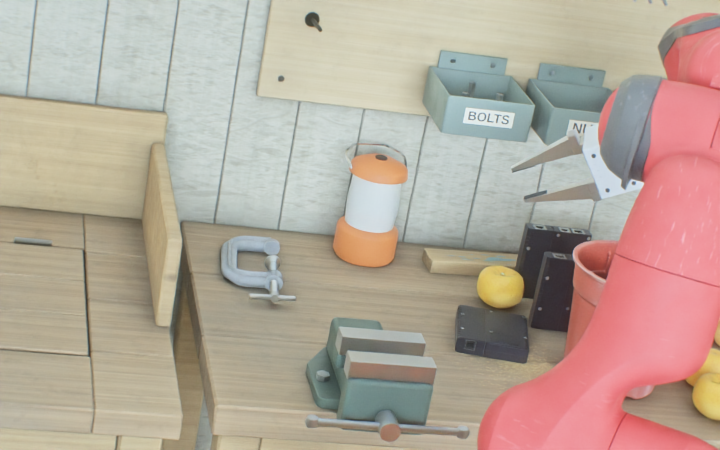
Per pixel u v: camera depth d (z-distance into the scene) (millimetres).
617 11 2384
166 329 2071
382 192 2332
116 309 2098
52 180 2328
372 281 2324
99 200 2352
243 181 2402
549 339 2250
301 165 2408
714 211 1496
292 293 2238
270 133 2380
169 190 2173
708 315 1510
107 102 2319
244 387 1967
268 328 2126
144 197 2362
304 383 2004
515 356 2157
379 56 2349
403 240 2486
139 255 2263
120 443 1913
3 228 2264
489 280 2290
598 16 2382
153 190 2250
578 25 2383
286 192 2421
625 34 2401
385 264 2380
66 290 2120
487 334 2174
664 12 2398
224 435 1935
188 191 2394
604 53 2407
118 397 1891
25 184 2323
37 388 1876
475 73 2381
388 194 2337
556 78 2405
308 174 2415
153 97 2328
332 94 2360
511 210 2496
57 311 2061
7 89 2287
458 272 2398
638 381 1523
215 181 2395
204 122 2356
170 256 2037
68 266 2187
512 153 2459
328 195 2434
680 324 1499
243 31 2318
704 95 1589
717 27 1796
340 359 1914
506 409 1555
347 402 1856
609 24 2390
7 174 2313
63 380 1904
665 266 1496
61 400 1861
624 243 1531
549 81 2407
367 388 1852
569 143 2125
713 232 1496
